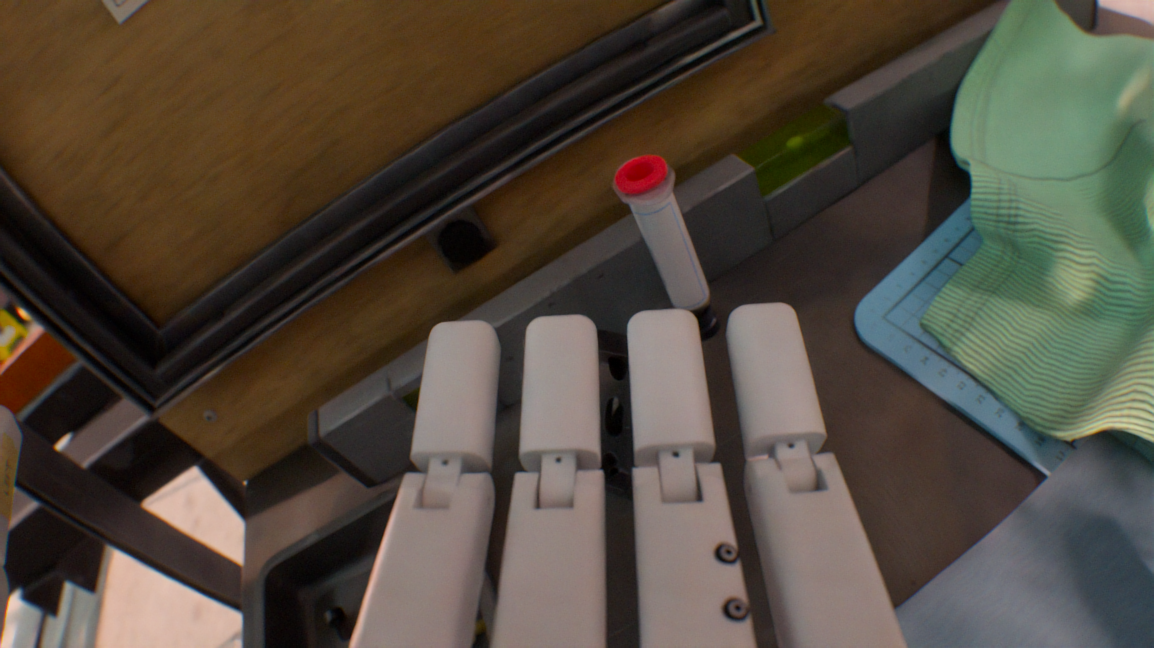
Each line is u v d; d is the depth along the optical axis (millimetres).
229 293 280
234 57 229
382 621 72
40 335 492
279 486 344
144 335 272
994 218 225
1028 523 154
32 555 367
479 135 287
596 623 72
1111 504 145
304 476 341
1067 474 159
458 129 281
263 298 270
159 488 384
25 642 1651
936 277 255
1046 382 194
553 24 276
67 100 205
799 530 80
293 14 229
